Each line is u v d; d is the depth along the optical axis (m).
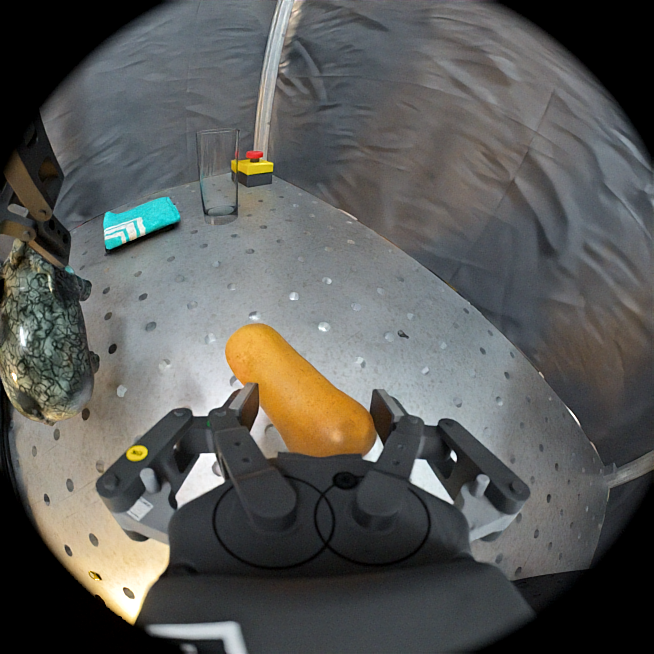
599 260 0.132
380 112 0.253
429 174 0.263
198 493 0.109
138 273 0.221
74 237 0.233
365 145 0.309
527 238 0.204
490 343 0.265
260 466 0.053
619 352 0.128
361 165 0.338
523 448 0.170
